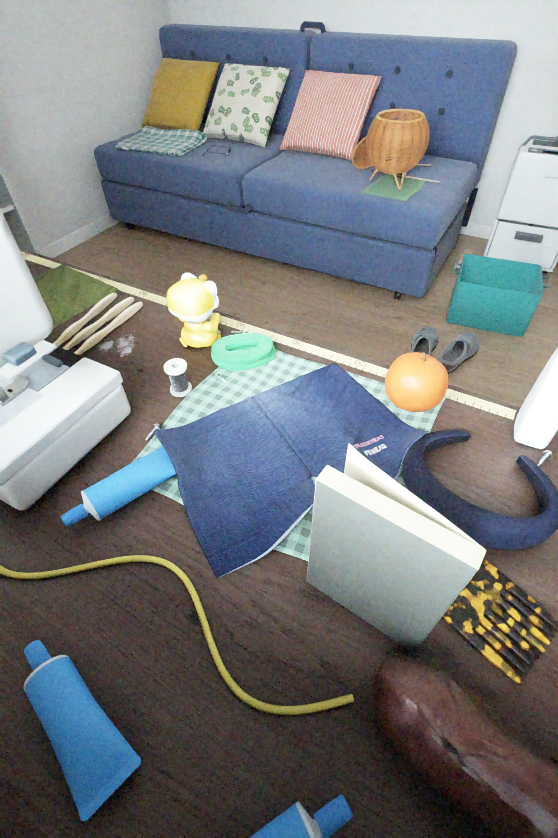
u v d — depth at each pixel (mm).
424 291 1965
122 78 2404
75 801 293
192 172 2139
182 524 453
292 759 321
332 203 1893
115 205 2531
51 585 412
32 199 2205
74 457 489
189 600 400
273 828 275
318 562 368
